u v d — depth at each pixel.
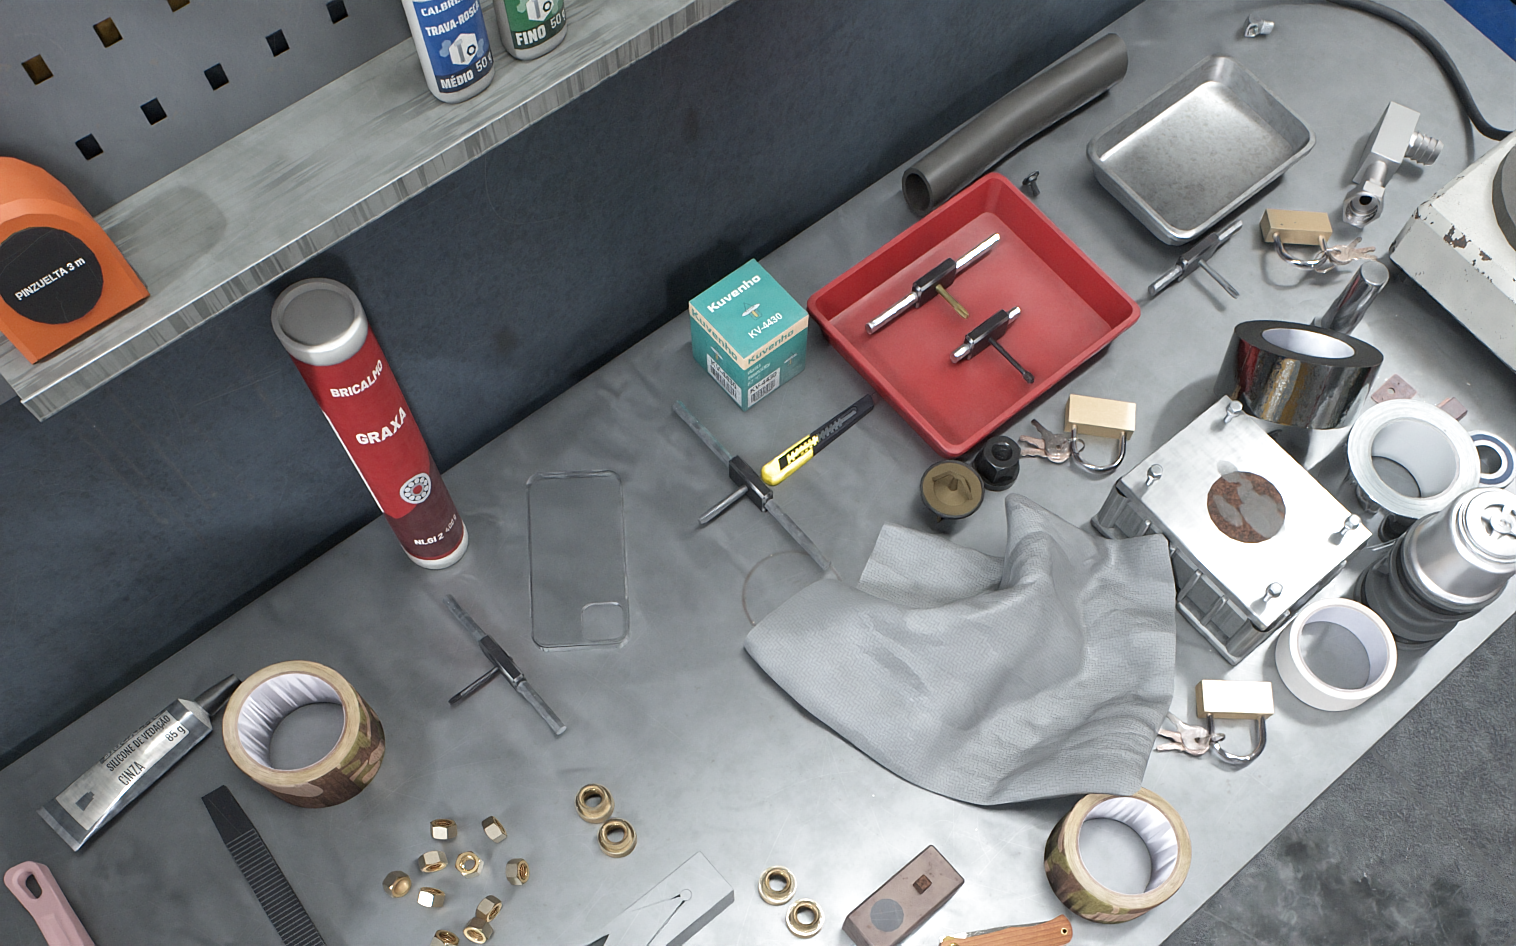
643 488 0.860
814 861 0.797
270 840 0.774
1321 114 0.998
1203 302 0.939
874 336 0.905
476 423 0.863
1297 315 0.925
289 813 0.779
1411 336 0.945
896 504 0.872
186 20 0.499
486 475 0.854
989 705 0.808
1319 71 1.010
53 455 0.636
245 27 0.518
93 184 0.525
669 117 0.758
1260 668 0.859
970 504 0.845
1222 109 0.977
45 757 0.777
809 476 0.873
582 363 0.895
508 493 0.851
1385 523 0.859
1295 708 0.853
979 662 0.778
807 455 0.869
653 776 0.804
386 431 0.678
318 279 0.612
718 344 0.839
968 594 0.851
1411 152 0.974
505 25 0.558
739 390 0.863
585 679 0.819
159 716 0.760
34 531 0.666
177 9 0.506
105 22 0.490
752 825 0.800
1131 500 0.826
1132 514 0.839
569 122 0.704
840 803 0.809
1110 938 0.798
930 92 0.935
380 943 0.761
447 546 0.810
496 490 0.851
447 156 0.549
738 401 0.877
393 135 0.560
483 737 0.802
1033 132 0.948
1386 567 0.851
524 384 0.867
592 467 0.861
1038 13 0.953
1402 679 0.865
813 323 0.907
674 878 0.746
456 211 0.697
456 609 0.808
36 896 0.753
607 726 0.811
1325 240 0.944
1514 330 0.898
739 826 0.799
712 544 0.853
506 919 0.771
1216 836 0.823
